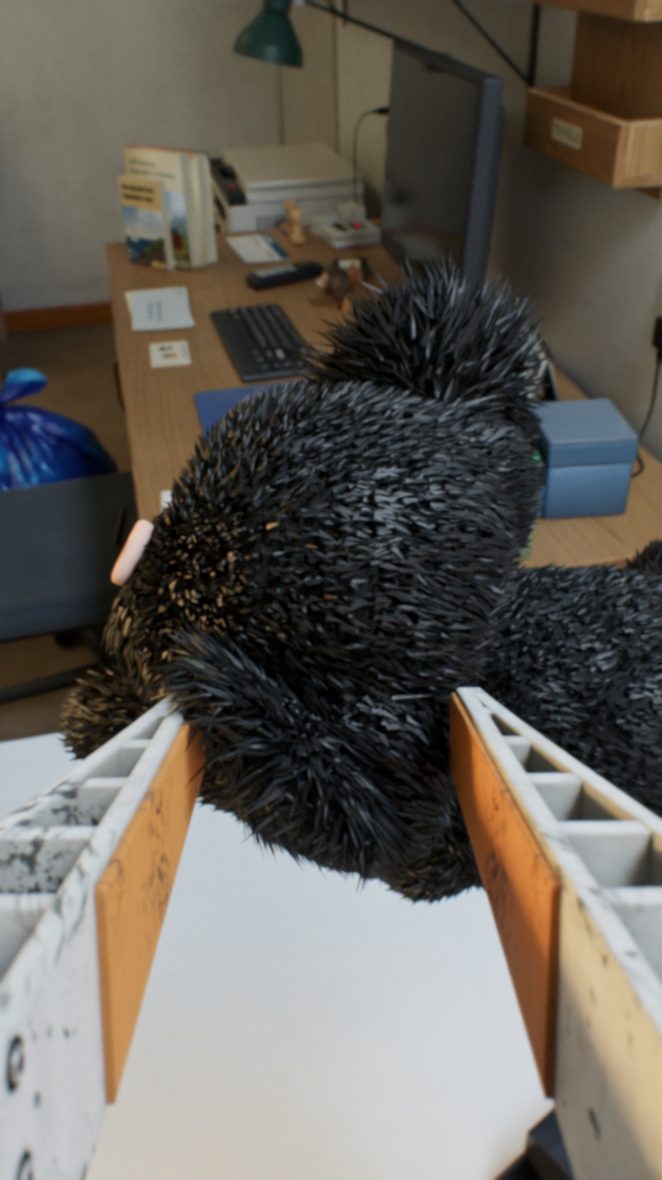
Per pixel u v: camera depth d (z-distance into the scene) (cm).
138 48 353.3
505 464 19.2
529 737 13.7
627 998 7.2
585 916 8.4
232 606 16.4
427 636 16.4
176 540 17.2
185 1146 46.7
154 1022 52.0
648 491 124.9
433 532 16.3
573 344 156.6
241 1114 47.9
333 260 205.6
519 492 19.8
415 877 21.9
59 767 67.9
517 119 164.9
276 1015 52.2
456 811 21.0
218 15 353.2
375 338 18.5
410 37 212.3
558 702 19.7
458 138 138.5
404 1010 52.2
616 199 136.9
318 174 240.8
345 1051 50.4
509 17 162.2
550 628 20.5
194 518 17.1
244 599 16.0
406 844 16.3
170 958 55.2
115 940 9.6
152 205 202.0
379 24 232.8
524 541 20.9
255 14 355.6
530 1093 48.4
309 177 238.3
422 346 18.7
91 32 347.6
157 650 17.7
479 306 18.5
